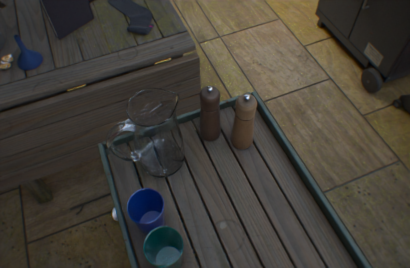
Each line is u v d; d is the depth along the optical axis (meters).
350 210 1.627
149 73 1.199
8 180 1.346
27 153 1.271
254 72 2.143
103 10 1.348
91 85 1.173
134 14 1.320
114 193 0.818
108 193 1.705
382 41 1.824
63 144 1.308
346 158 1.783
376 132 1.872
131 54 1.204
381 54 1.860
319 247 0.757
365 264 0.710
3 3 1.395
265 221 0.793
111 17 1.322
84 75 1.154
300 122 1.920
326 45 2.256
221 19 2.439
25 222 1.648
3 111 1.208
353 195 1.669
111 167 0.887
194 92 1.367
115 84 1.178
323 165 1.765
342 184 1.708
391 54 1.796
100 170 1.792
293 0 2.533
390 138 1.842
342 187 1.694
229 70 2.160
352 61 2.167
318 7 2.232
